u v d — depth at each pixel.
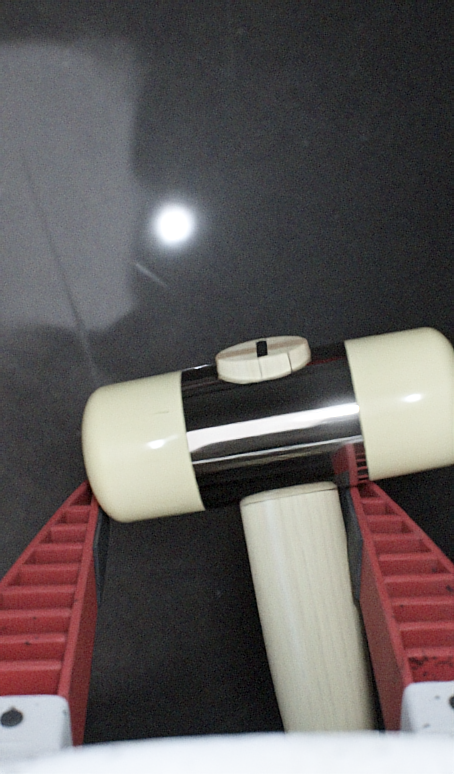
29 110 0.583
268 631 0.288
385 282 0.610
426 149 0.602
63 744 0.199
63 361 0.602
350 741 0.094
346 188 0.601
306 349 0.259
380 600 0.234
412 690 0.207
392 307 0.612
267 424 0.251
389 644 0.223
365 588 0.256
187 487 0.256
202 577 0.624
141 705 0.631
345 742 0.093
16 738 0.196
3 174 0.586
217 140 0.593
